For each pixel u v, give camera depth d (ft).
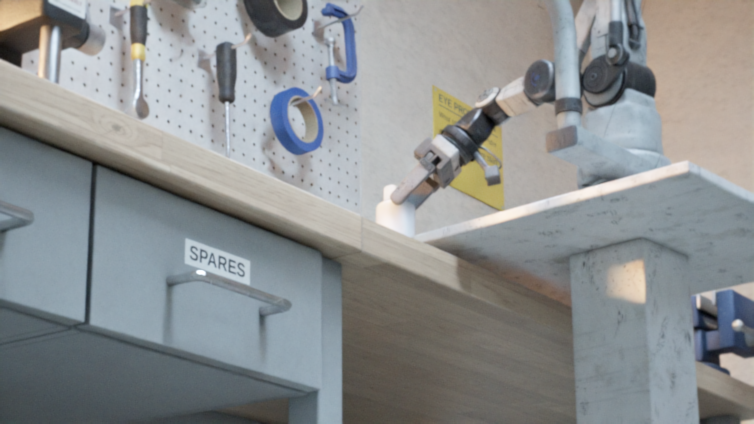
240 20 8.718
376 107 9.802
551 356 6.741
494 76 11.100
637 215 5.585
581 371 5.876
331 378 5.271
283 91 8.639
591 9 6.474
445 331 6.329
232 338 4.817
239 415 7.908
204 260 4.773
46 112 4.226
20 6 5.290
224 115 8.461
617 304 5.831
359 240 5.311
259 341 4.919
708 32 11.810
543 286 6.440
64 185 4.350
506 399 7.568
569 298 6.613
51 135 4.296
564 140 5.637
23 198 4.216
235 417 7.896
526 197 11.165
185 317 4.660
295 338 5.070
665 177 5.217
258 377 4.960
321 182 9.069
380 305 5.955
